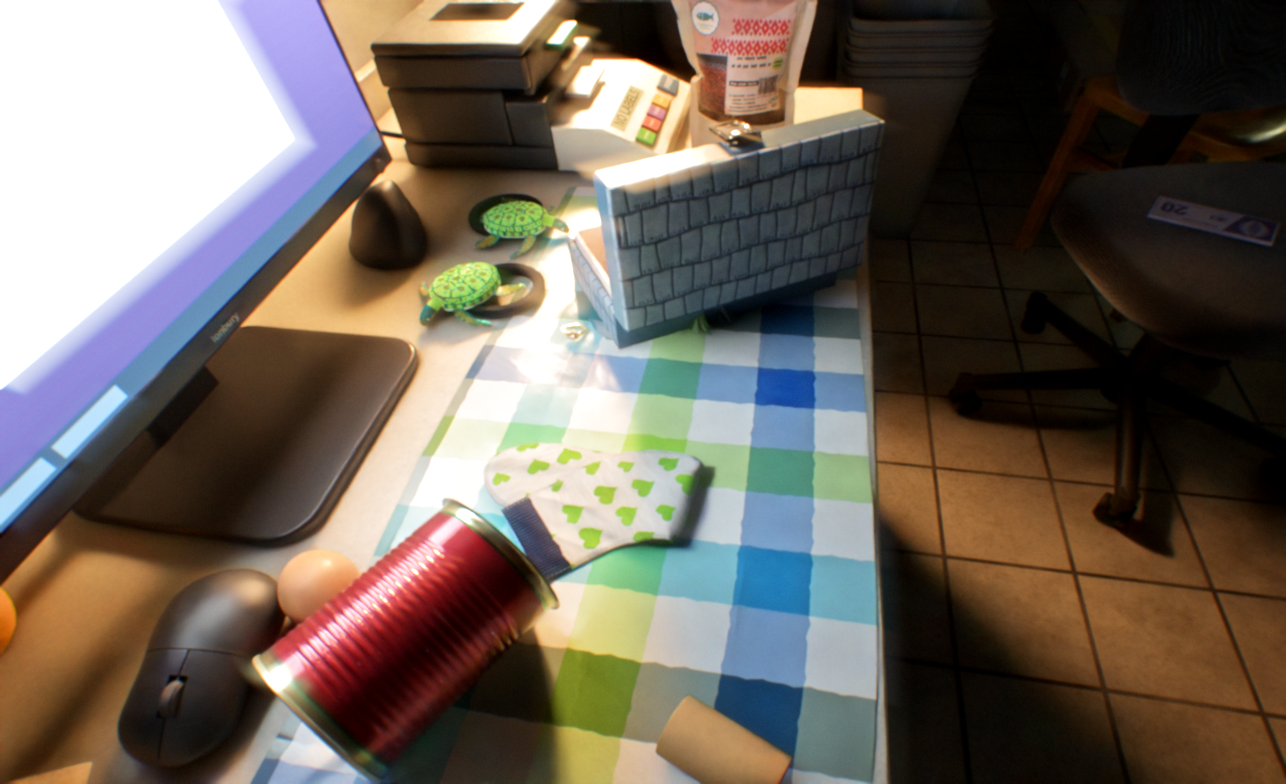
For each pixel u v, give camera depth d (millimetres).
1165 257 992
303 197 504
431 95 732
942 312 1666
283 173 484
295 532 448
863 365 535
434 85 722
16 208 323
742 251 499
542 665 384
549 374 549
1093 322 1607
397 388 537
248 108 451
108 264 367
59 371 346
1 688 396
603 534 437
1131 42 992
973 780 966
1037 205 1713
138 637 413
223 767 358
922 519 1266
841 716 356
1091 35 2089
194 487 477
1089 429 1387
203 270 425
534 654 389
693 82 737
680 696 368
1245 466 1301
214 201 430
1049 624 1114
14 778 361
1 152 316
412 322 609
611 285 510
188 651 364
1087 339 1406
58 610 430
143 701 350
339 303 636
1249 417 1382
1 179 317
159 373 400
